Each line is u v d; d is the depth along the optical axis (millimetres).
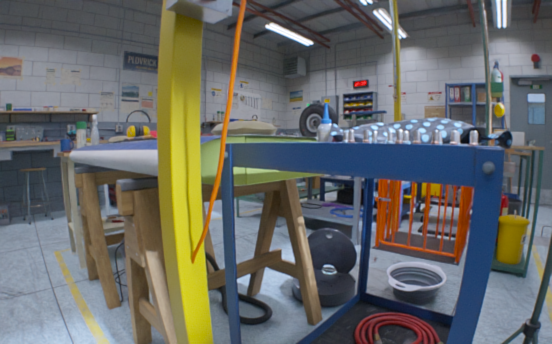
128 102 3851
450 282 1562
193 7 414
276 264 1375
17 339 856
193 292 509
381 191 2205
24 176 2591
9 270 1441
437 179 296
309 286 1249
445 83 3936
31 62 2712
